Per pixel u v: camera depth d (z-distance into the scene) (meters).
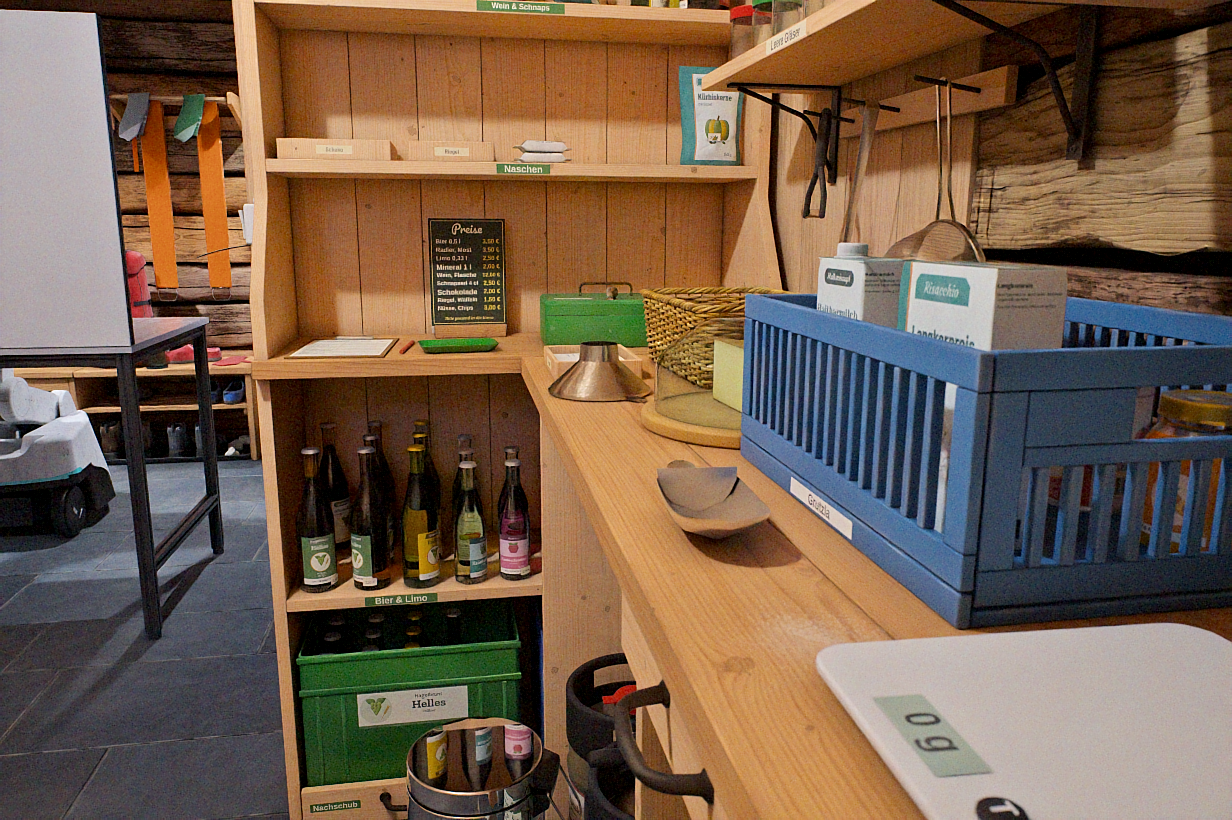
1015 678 0.425
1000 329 0.577
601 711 1.537
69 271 2.238
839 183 1.438
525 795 1.333
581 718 1.441
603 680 1.657
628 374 1.201
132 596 2.758
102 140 2.191
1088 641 0.463
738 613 0.537
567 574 1.603
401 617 1.956
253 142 1.526
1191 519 0.533
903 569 0.575
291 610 1.597
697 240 1.914
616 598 1.629
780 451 0.787
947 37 1.044
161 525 3.400
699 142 1.714
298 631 1.704
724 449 0.924
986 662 0.441
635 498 0.759
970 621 0.519
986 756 0.363
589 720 1.427
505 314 1.829
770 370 0.805
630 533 0.674
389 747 1.695
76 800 1.794
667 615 0.534
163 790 1.822
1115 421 0.508
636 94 1.832
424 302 1.841
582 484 0.833
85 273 2.244
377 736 1.686
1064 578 0.523
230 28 4.277
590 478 0.817
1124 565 0.529
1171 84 0.787
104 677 2.271
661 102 1.844
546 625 1.616
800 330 0.733
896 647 0.456
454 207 1.813
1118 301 0.849
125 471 4.126
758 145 1.683
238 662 2.351
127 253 4.126
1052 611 0.525
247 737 2.010
